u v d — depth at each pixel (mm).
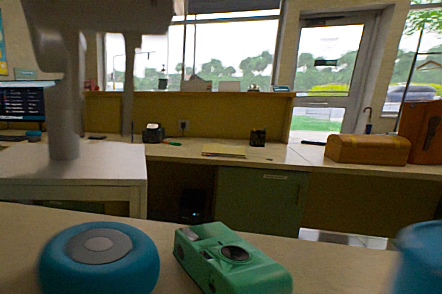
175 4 5615
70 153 792
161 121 2174
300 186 1366
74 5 218
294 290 271
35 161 782
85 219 422
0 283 282
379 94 3844
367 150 1335
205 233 306
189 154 1563
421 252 121
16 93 2161
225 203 1520
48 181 635
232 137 2060
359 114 4172
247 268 247
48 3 218
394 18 3589
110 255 251
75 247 264
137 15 220
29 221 415
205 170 2183
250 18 4230
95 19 222
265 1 5206
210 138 2078
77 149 808
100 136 2064
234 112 2009
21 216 432
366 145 1330
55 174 662
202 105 2057
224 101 2008
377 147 1321
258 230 1510
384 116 3872
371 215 1800
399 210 1749
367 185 1760
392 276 140
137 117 2218
